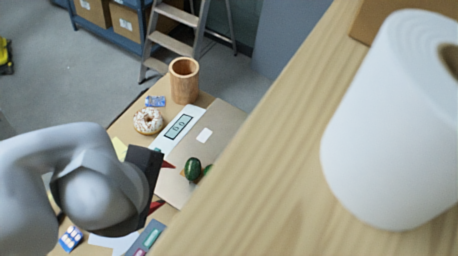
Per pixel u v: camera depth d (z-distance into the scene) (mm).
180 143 838
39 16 2570
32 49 2292
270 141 224
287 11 1907
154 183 451
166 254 166
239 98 2242
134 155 412
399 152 143
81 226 291
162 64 2080
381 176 160
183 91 940
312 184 206
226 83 2316
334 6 357
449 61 164
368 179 169
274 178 206
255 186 200
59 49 2327
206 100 1020
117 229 350
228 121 905
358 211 190
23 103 1955
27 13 2584
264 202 194
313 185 206
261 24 2084
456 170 126
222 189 196
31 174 267
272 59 2246
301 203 197
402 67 131
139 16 1914
